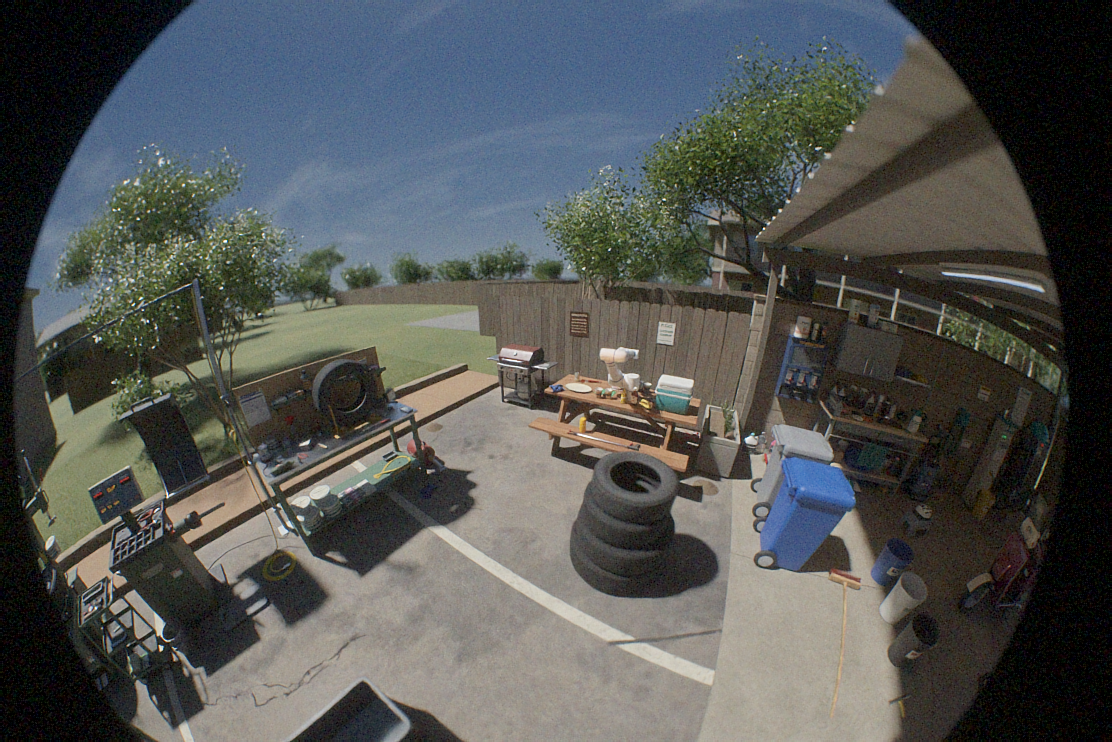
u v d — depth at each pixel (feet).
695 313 11.764
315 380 7.199
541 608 6.148
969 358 5.325
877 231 4.346
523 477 10.735
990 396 4.746
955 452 6.407
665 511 5.674
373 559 7.154
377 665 4.599
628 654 5.040
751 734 3.012
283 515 8.196
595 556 6.177
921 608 3.575
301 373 7.559
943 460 6.884
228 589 5.137
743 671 4.240
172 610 3.433
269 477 5.844
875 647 3.467
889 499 7.671
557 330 15.662
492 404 16.751
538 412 15.760
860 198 2.618
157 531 3.630
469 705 4.116
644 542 5.776
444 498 9.631
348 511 8.762
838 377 9.292
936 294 5.635
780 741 2.663
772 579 6.143
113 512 2.860
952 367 6.002
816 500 5.285
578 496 9.758
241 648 3.958
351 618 5.486
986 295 3.155
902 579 4.061
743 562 6.812
